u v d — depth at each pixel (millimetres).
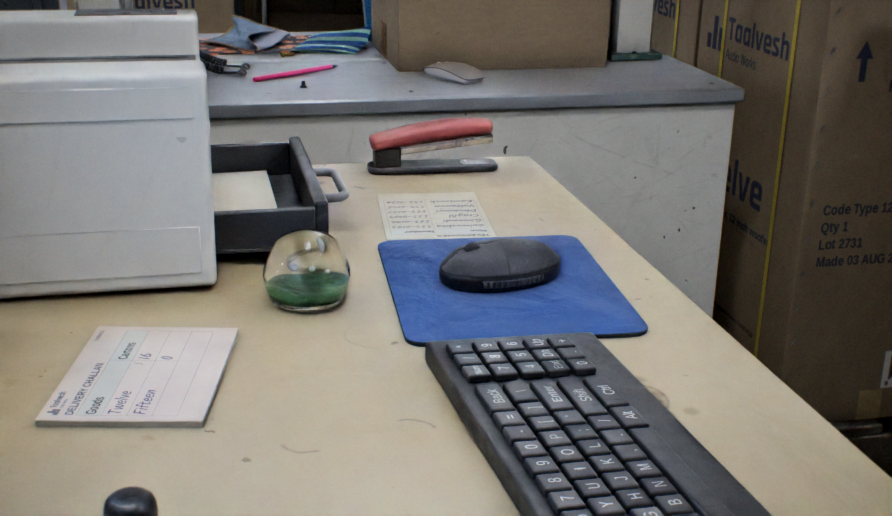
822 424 747
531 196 1215
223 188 1142
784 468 692
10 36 1117
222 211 983
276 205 1093
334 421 736
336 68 1868
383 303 925
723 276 2206
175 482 662
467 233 1093
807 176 1882
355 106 1653
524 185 1253
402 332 871
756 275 2075
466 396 737
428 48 1851
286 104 1628
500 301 924
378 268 1000
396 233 1088
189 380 776
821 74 1824
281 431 722
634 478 646
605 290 952
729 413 758
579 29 1900
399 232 1091
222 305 913
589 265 1008
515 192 1227
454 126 1276
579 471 643
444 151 1720
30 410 740
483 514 638
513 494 645
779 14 1944
